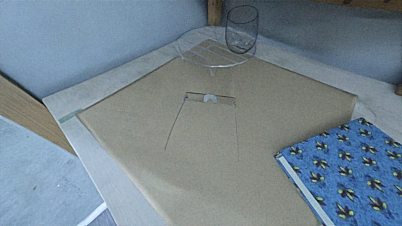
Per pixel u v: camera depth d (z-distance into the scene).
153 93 0.407
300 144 0.271
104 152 0.302
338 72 0.469
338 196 0.224
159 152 0.301
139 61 0.503
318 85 0.431
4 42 0.349
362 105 0.384
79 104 0.381
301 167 0.245
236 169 0.281
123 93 0.406
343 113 0.367
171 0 0.554
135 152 0.301
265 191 0.258
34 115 0.432
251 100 0.393
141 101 0.388
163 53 0.535
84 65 0.462
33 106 0.420
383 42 0.416
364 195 0.229
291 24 0.520
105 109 0.371
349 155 0.266
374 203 0.225
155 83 0.433
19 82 0.391
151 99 0.393
